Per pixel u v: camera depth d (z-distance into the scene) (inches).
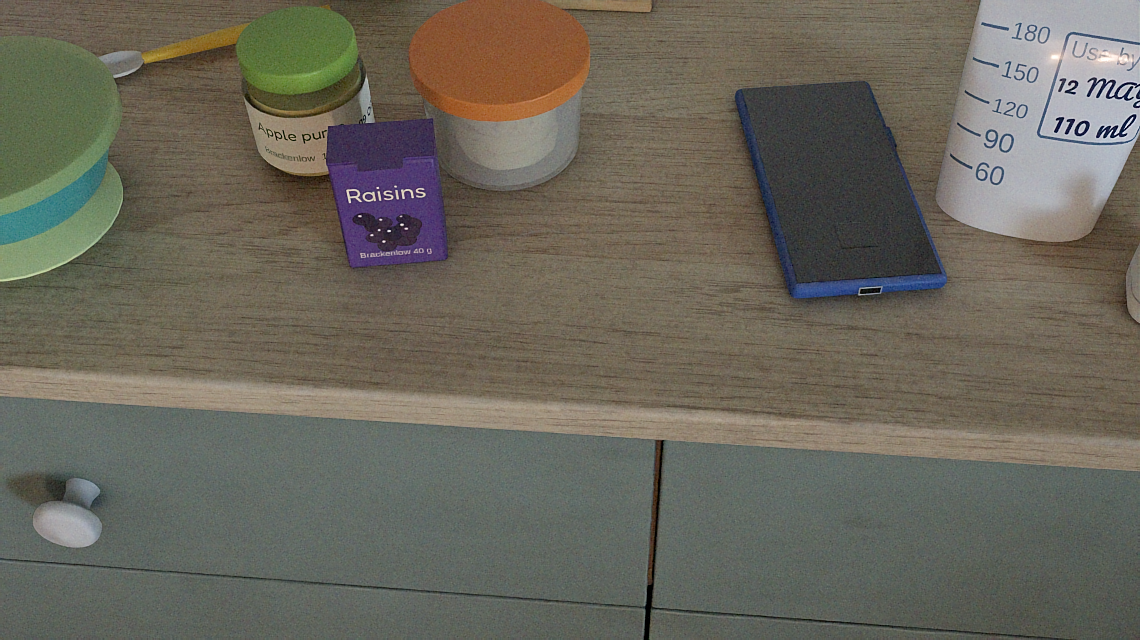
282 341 21.95
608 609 26.96
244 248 23.53
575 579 26.09
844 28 28.03
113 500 25.36
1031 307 22.26
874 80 26.74
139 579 27.91
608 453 22.47
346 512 24.87
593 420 21.08
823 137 24.88
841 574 24.94
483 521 24.66
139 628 29.86
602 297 22.56
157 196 24.55
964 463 21.70
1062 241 23.36
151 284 22.93
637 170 24.88
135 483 24.77
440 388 21.19
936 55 27.31
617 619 27.27
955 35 27.80
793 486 22.73
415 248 22.89
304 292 22.74
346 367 21.53
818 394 20.99
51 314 22.46
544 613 27.37
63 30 28.38
